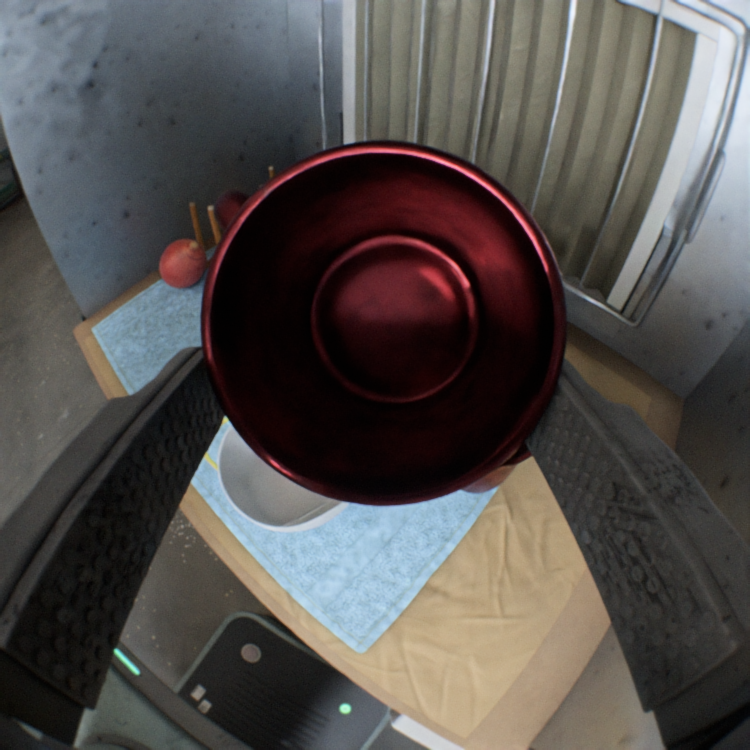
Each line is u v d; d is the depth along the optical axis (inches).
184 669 32.07
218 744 7.75
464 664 9.59
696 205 9.52
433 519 12.76
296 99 21.46
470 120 15.23
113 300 20.20
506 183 16.51
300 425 4.43
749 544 5.32
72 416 53.61
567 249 16.33
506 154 15.37
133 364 16.79
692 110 7.62
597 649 9.21
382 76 16.19
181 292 20.12
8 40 5.16
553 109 12.08
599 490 2.45
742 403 9.34
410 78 15.09
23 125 9.33
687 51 6.14
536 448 3.72
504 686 8.94
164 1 10.37
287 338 5.50
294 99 21.56
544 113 12.78
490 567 11.74
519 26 10.09
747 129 6.59
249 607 38.53
